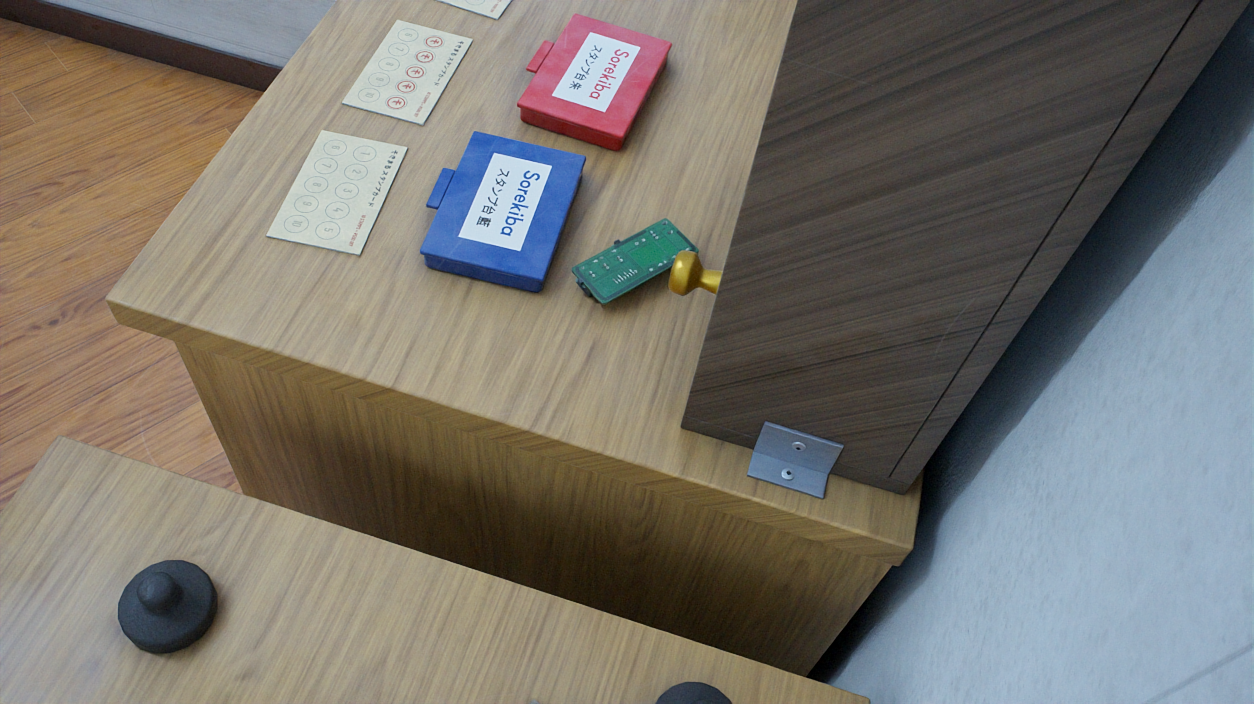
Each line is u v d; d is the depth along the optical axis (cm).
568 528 62.1
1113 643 30.0
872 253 39.4
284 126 63.3
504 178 60.2
